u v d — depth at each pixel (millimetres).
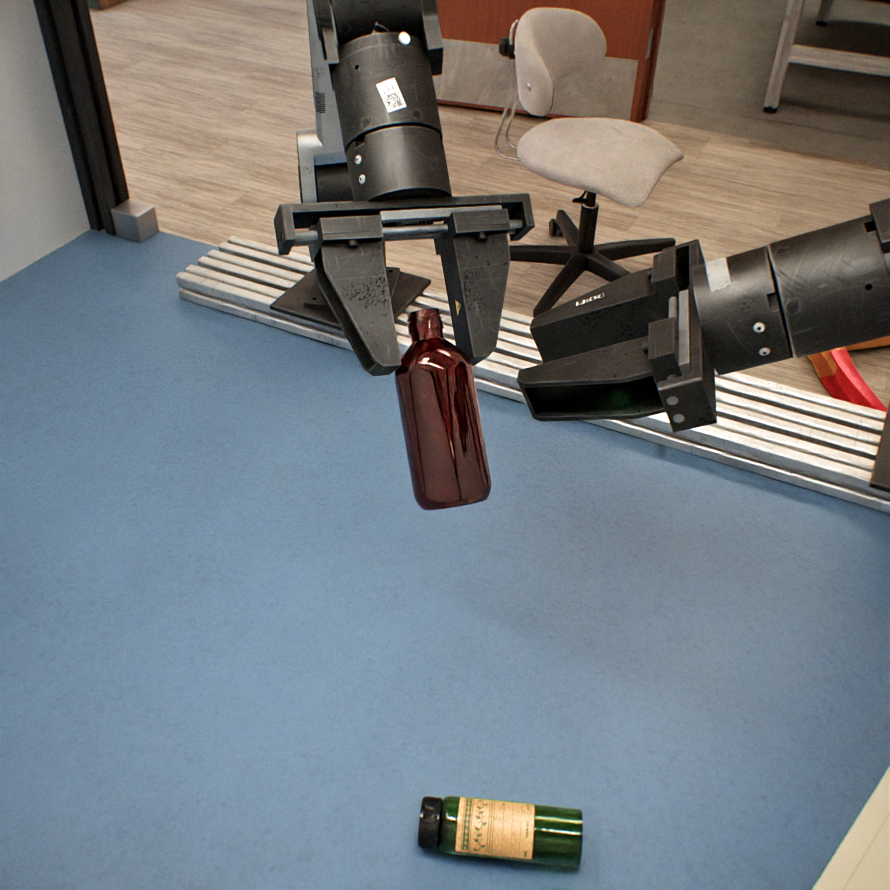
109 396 969
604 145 2174
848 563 810
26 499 854
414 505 855
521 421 948
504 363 974
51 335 1049
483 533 830
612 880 602
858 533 837
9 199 1108
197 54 3800
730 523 844
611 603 772
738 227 2773
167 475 880
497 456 907
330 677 714
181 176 2971
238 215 2784
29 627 746
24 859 608
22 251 1146
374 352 534
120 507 847
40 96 1105
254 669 718
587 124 2273
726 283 467
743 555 815
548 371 495
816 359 2260
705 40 4022
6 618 752
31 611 758
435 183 545
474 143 3200
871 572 803
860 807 643
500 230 563
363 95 545
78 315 1080
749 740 679
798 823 633
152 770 655
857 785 655
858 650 741
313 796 641
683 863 611
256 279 1093
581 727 685
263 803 637
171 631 744
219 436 924
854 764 667
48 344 1036
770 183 2996
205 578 786
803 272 452
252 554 807
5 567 792
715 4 4401
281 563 800
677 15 4274
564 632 749
